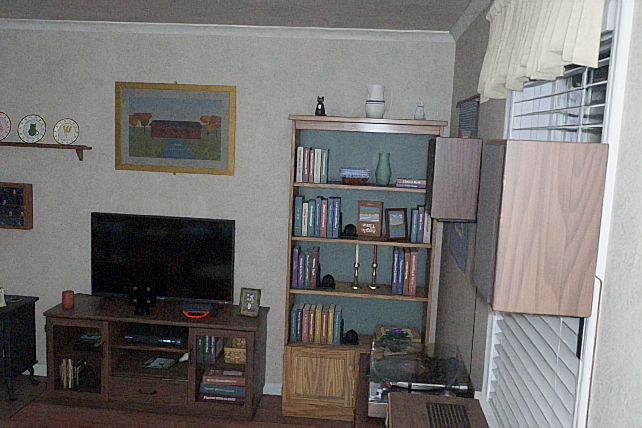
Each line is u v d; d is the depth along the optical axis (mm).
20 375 4136
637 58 1065
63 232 4015
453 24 3356
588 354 1184
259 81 3767
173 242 3710
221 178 3869
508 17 1779
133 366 3752
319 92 3742
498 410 1977
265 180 3845
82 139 3919
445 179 2370
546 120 1989
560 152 1082
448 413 1846
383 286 3782
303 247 3856
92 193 3961
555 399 1456
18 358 3815
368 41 3675
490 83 1815
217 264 3702
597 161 1079
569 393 1382
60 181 3970
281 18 3401
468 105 2916
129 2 3138
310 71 3730
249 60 3755
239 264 3933
